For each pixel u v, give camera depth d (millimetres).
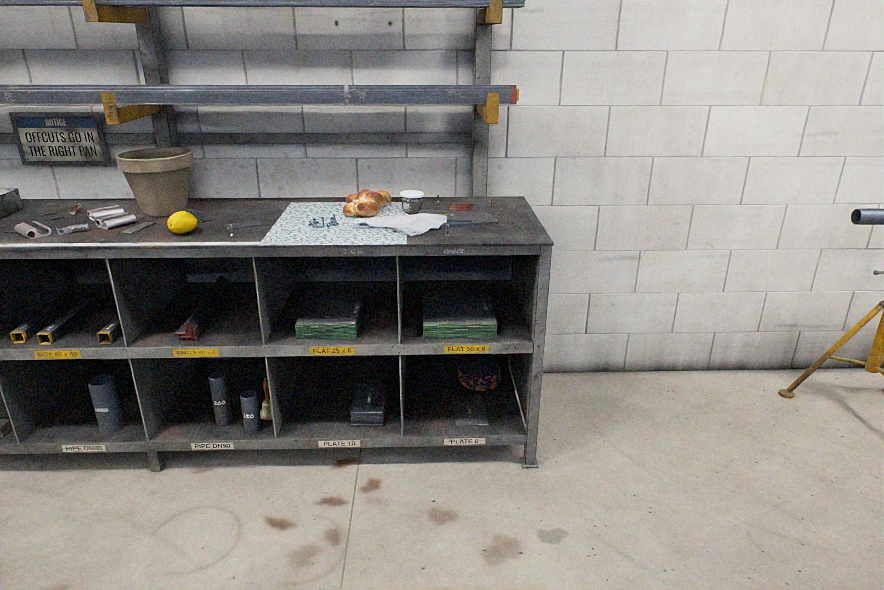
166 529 1990
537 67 2372
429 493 2150
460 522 2023
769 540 1955
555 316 2801
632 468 2277
